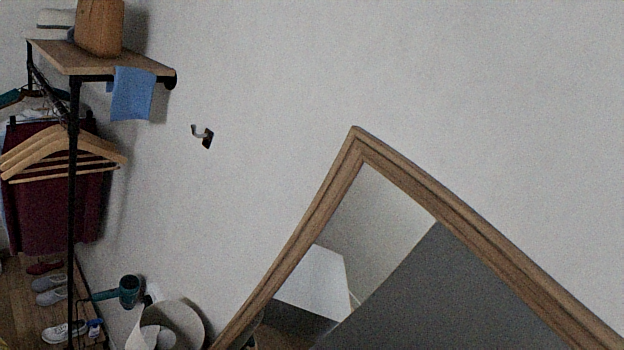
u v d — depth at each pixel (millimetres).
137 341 772
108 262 1656
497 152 163
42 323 1832
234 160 631
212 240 760
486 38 142
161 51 802
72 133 797
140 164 1086
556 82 93
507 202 159
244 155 598
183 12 661
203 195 766
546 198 119
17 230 1383
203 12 595
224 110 625
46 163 1179
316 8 344
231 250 692
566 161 98
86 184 1340
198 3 600
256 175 576
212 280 784
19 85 1581
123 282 1173
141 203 1137
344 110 359
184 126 786
